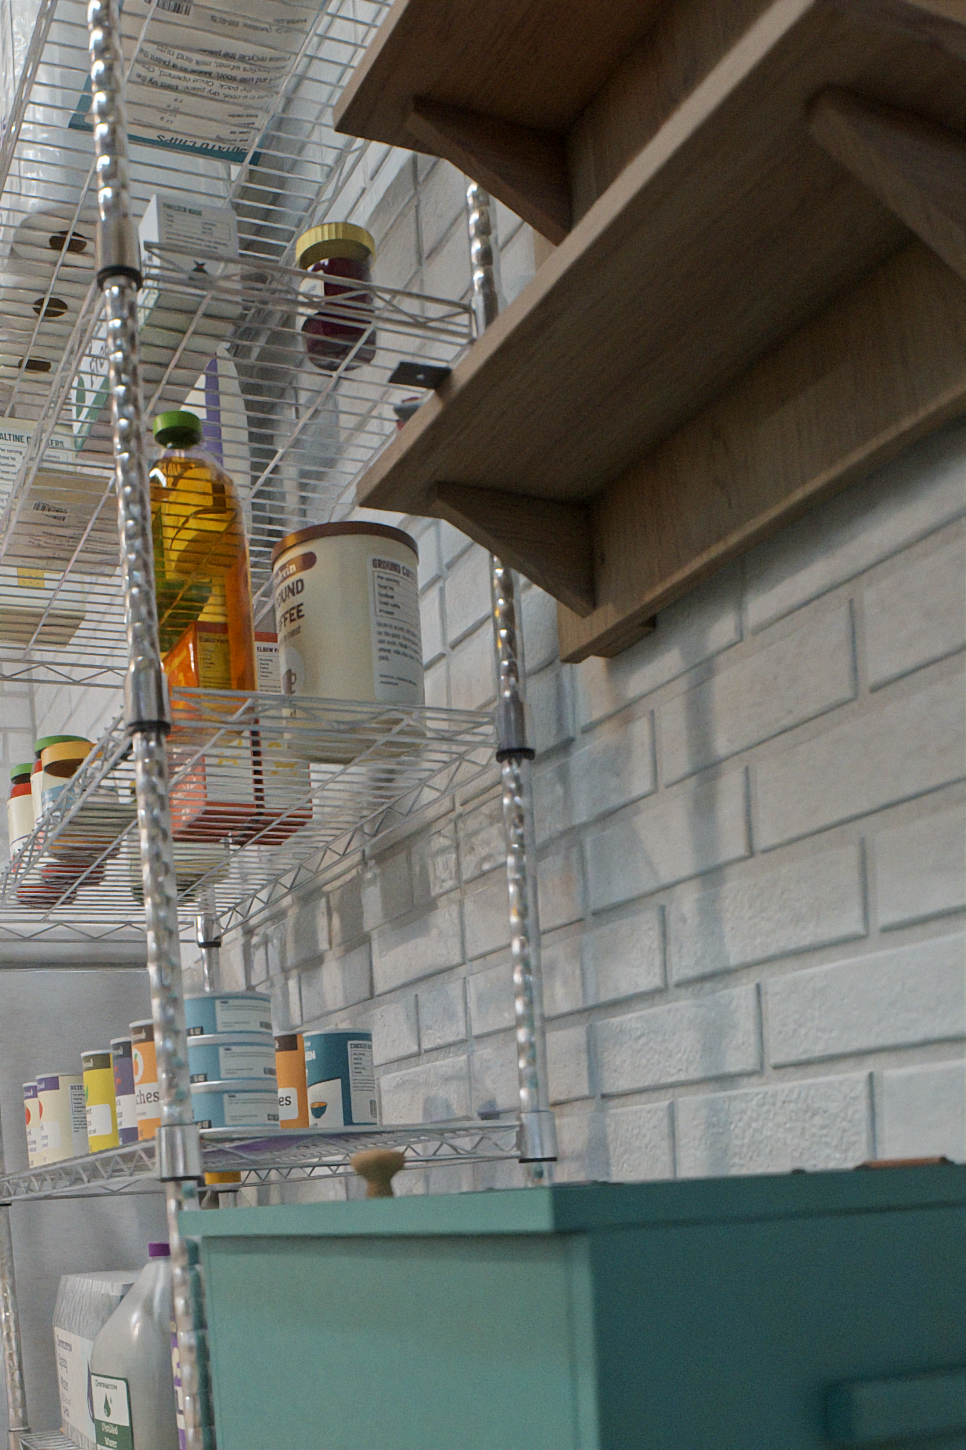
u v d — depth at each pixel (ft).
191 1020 3.918
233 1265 3.320
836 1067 3.222
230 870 6.715
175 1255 3.704
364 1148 5.251
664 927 3.746
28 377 5.789
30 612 5.714
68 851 5.179
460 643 4.554
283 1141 4.474
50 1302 6.752
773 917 3.335
